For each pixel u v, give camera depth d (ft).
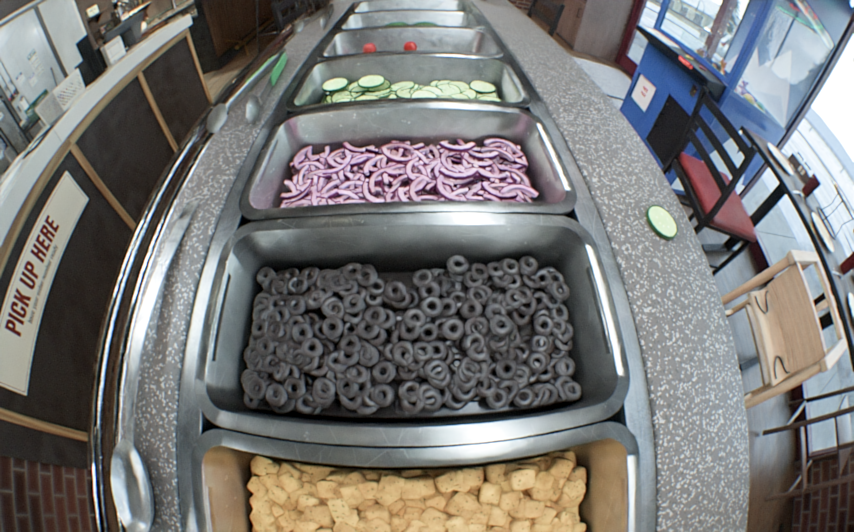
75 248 2.183
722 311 0.738
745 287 2.176
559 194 0.971
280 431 0.558
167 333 0.627
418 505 0.668
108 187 2.796
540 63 1.453
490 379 0.774
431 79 1.524
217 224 0.822
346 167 1.105
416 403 0.735
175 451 0.485
